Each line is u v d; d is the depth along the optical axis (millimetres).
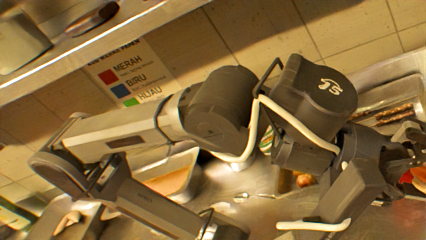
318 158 344
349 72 919
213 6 755
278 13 790
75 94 836
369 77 909
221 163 972
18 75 511
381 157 388
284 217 754
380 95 922
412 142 380
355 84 917
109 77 819
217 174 941
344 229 328
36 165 357
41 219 965
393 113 885
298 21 810
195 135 309
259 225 758
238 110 307
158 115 323
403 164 395
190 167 895
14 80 497
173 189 917
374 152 367
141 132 328
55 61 488
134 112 347
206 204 864
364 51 886
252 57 852
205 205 862
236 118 303
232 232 554
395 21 844
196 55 825
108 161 420
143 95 869
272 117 304
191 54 821
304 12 798
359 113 918
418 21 851
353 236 666
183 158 959
